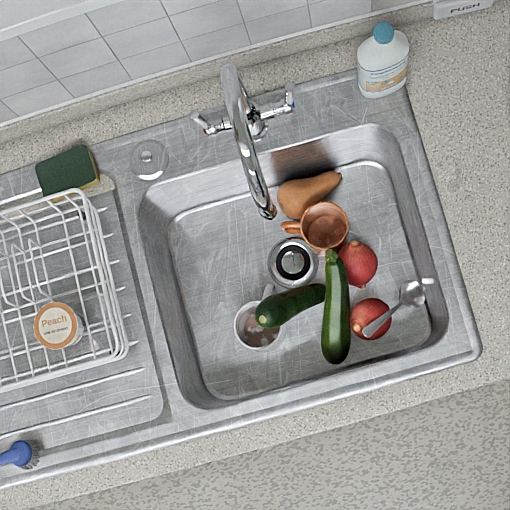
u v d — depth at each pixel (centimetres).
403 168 160.9
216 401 167.1
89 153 157.3
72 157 156.0
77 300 156.6
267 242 175.1
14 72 136.9
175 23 138.8
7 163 159.5
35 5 82.5
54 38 130.7
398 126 160.1
